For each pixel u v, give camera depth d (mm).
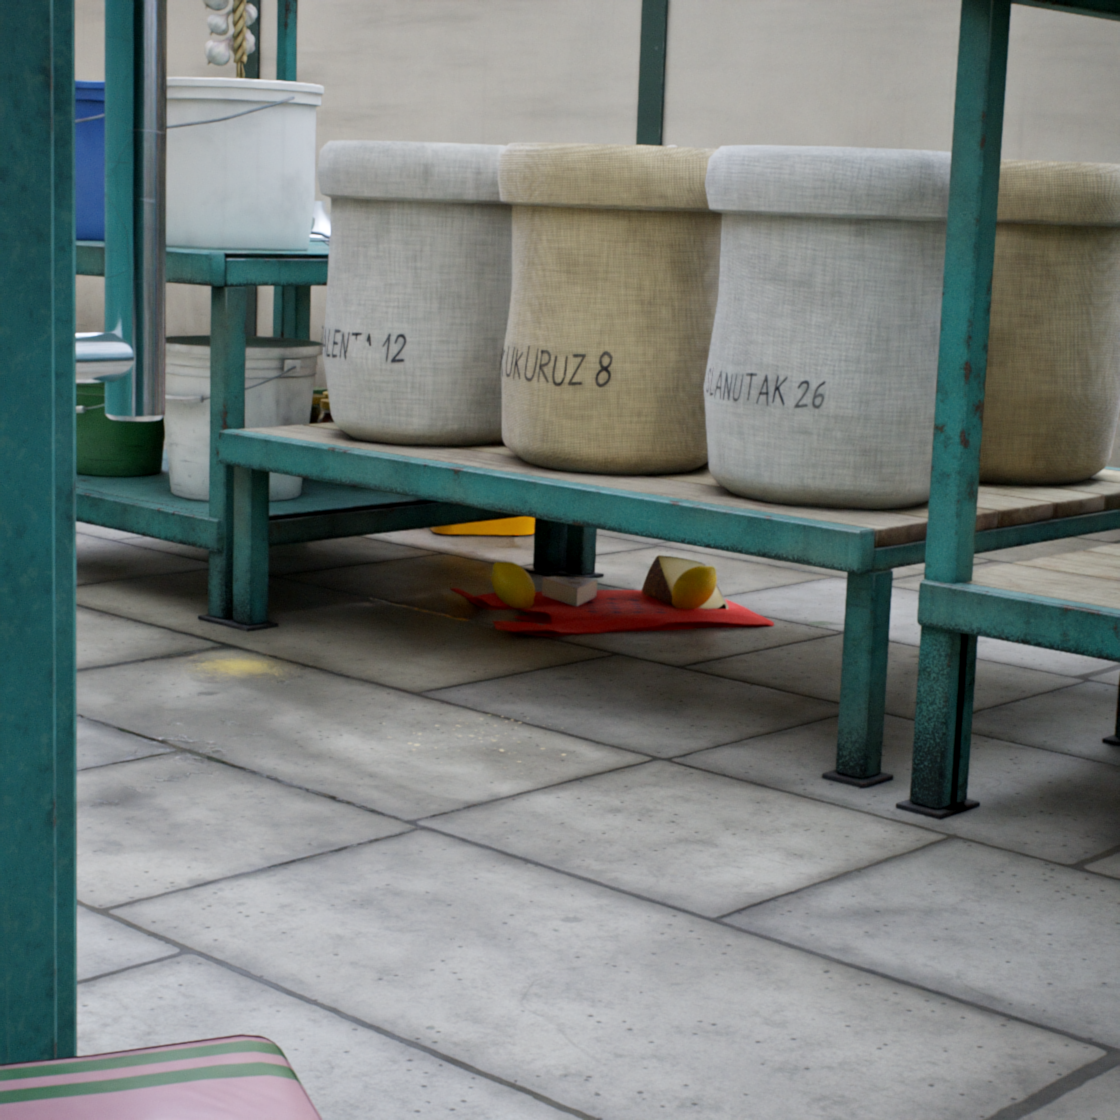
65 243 356
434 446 3083
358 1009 1750
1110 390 2884
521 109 5751
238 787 2385
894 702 2911
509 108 5781
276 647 3120
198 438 3406
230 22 6541
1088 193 2778
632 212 2752
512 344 2864
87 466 3675
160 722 2661
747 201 2544
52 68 328
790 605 3592
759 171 2526
